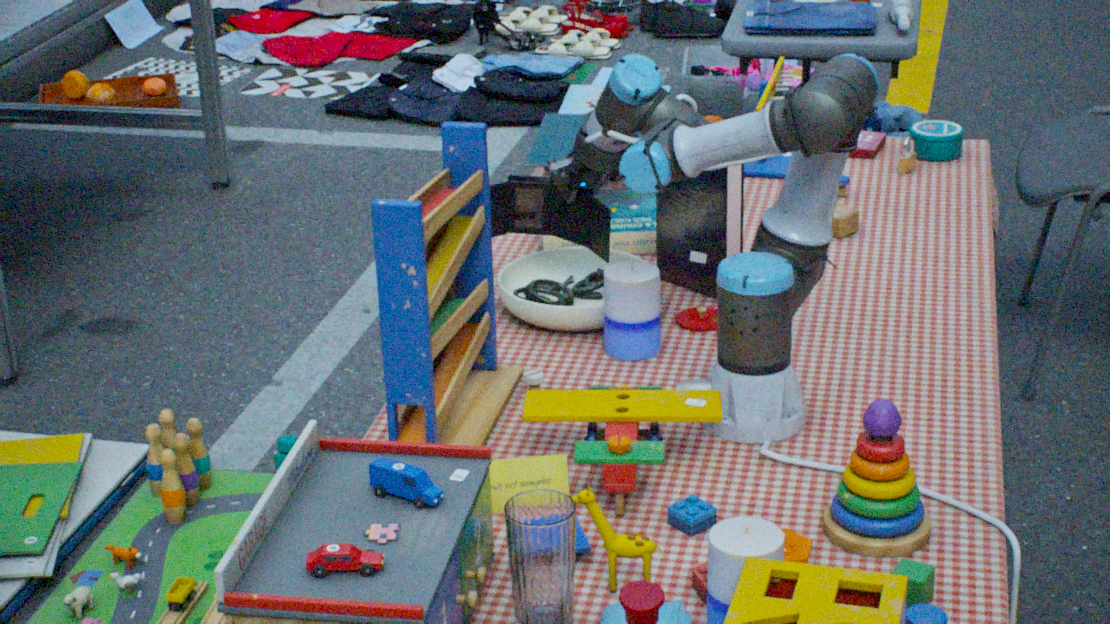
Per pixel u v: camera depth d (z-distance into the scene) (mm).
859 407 2221
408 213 1943
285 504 1806
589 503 1818
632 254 2701
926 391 2255
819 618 1589
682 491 2043
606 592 1856
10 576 3209
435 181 2155
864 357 2351
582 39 6390
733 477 2069
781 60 3095
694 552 1922
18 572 3210
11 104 5283
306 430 1877
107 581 3277
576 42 6456
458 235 2189
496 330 2465
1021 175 3869
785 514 1990
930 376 2294
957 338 2395
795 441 2145
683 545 1936
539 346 2413
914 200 2876
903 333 2416
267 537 1749
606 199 2813
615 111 2228
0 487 3460
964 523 1962
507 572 1898
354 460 1887
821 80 2044
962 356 2345
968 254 2662
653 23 6636
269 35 6764
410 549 1720
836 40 4198
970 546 1918
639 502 2023
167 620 3132
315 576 1677
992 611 1805
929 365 2324
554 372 2338
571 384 2303
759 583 1643
